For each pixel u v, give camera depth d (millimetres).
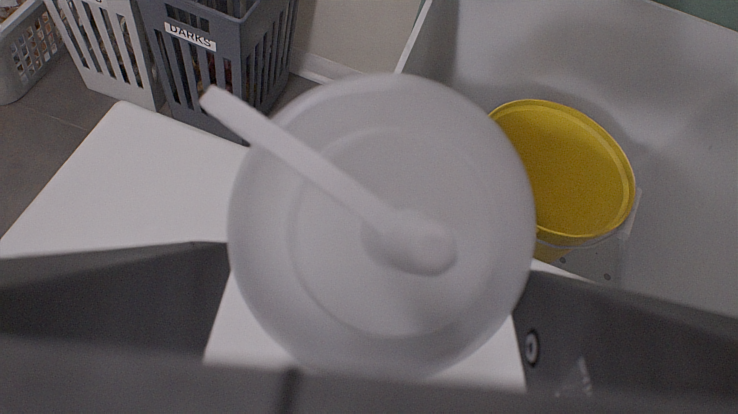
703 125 835
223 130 1501
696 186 788
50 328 54
